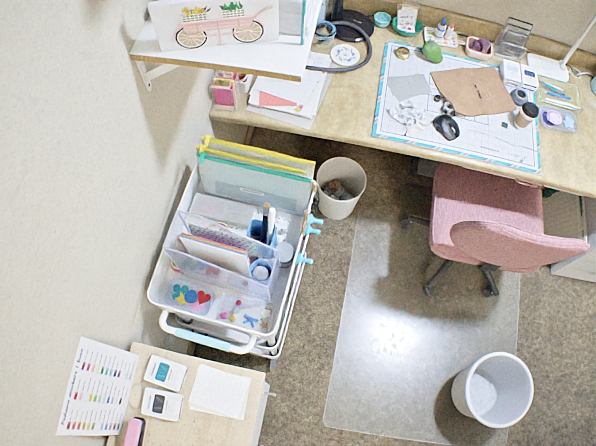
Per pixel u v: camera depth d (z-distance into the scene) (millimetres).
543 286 2039
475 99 1530
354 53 1600
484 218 1707
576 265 1894
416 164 2213
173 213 1349
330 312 1984
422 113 1480
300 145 2290
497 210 1722
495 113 1517
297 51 849
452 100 1507
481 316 1984
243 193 1297
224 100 1482
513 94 1525
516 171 1444
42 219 675
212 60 838
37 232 667
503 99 1535
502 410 1715
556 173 1447
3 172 554
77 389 869
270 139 2300
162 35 802
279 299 1263
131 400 1085
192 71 1248
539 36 1583
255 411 1086
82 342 880
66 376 827
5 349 613
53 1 563
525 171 1445
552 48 1602
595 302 2009
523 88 1557
